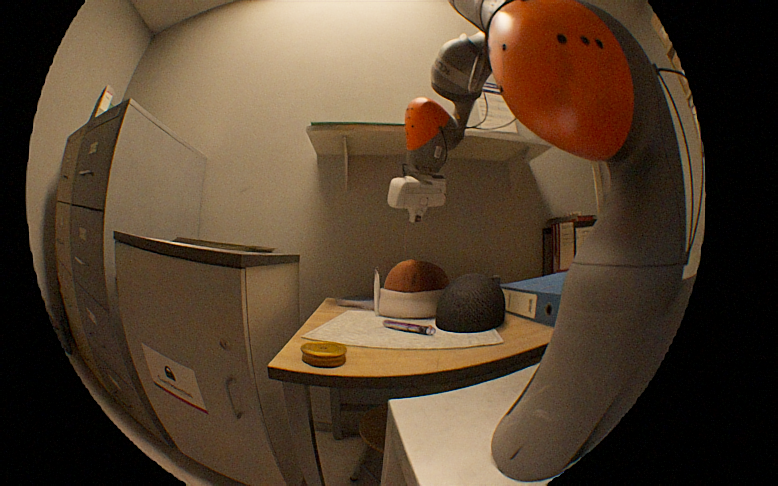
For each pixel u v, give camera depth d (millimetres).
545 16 117
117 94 1170
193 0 1241
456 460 115
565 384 94
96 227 423
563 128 147
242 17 1357
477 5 341
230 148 1143
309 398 350
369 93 1203
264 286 540
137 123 578
